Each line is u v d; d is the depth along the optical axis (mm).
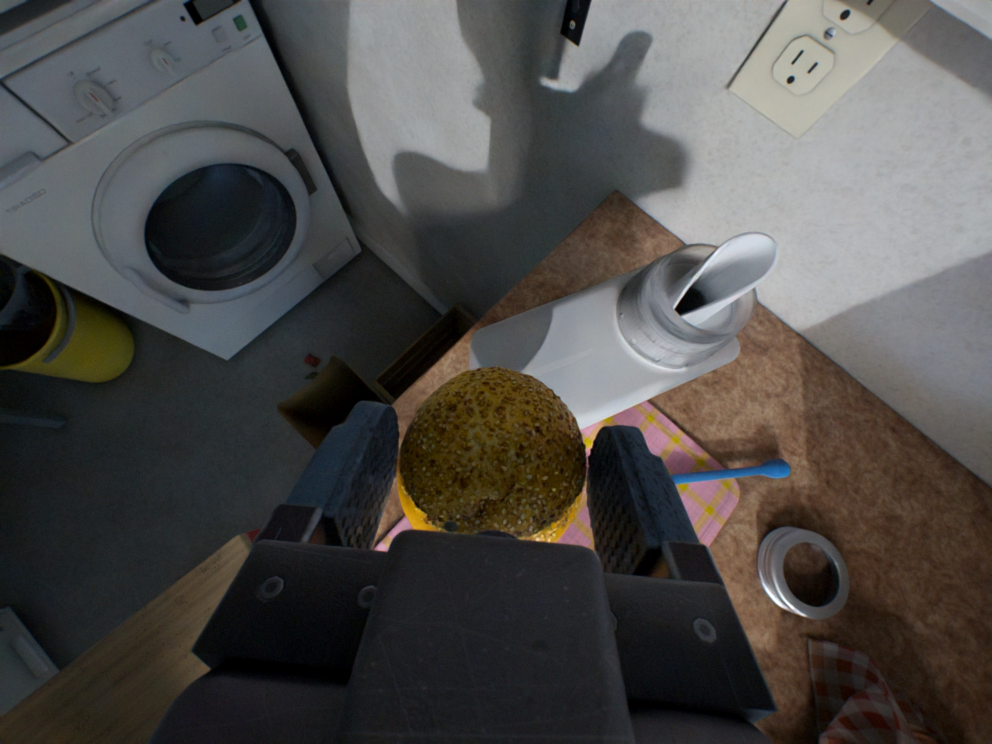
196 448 1175
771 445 376
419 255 1106
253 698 54
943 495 377
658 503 95
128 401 1195
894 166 266
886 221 291
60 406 1176
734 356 215
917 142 250
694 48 297
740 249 162
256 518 1138
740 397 387
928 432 391
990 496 380
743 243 158
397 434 138
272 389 1238
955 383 339
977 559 363
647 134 373
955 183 251
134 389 1206
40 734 373
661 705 59
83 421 1170
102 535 1097
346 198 1204
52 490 1116
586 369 203
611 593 70
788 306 399
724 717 58
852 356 389
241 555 425
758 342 404
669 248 426
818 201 313
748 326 408
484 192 641
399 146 731
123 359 1195
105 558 1083
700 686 59
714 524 349
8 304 958
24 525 1088
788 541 336
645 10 301
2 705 854
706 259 164
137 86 608
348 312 1325
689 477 347
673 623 67
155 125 664
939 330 318
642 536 90
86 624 1040
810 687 324
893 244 298
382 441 118
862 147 270
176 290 866
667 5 290
